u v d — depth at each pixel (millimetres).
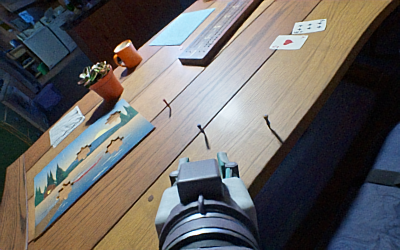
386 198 339
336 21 557
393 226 318
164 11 2532
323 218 933
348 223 361
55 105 3539
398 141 396
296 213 999
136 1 2299
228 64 646
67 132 824
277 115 444
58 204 560
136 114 680
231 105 524
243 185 175
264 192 1130
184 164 178
